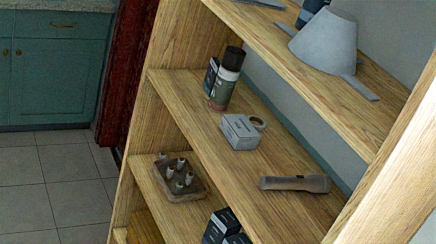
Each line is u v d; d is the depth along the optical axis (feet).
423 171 2.060
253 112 3.878
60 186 7.604
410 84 2.726
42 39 7.322
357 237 2.163
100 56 8.110
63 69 7.924
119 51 7.683
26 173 7.573
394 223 2.322
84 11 7.389
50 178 7.680
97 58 8.106
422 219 2.561
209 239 3.761
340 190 3.282
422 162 1.981
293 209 2.937
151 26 7.249
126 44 7.662
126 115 8.384
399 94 2.573
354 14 3.109
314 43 2.451
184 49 4.044
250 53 4.256
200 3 3.810
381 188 1.920
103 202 7.635
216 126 3.512
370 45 3.001
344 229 2.006
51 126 8.728
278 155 3.431
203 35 4.043
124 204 4.981
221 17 2.868
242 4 3.092
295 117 3.742
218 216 3.642
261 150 3.419
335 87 2.327
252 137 3.297
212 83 3.802
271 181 2.981
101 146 8.834
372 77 2.662
